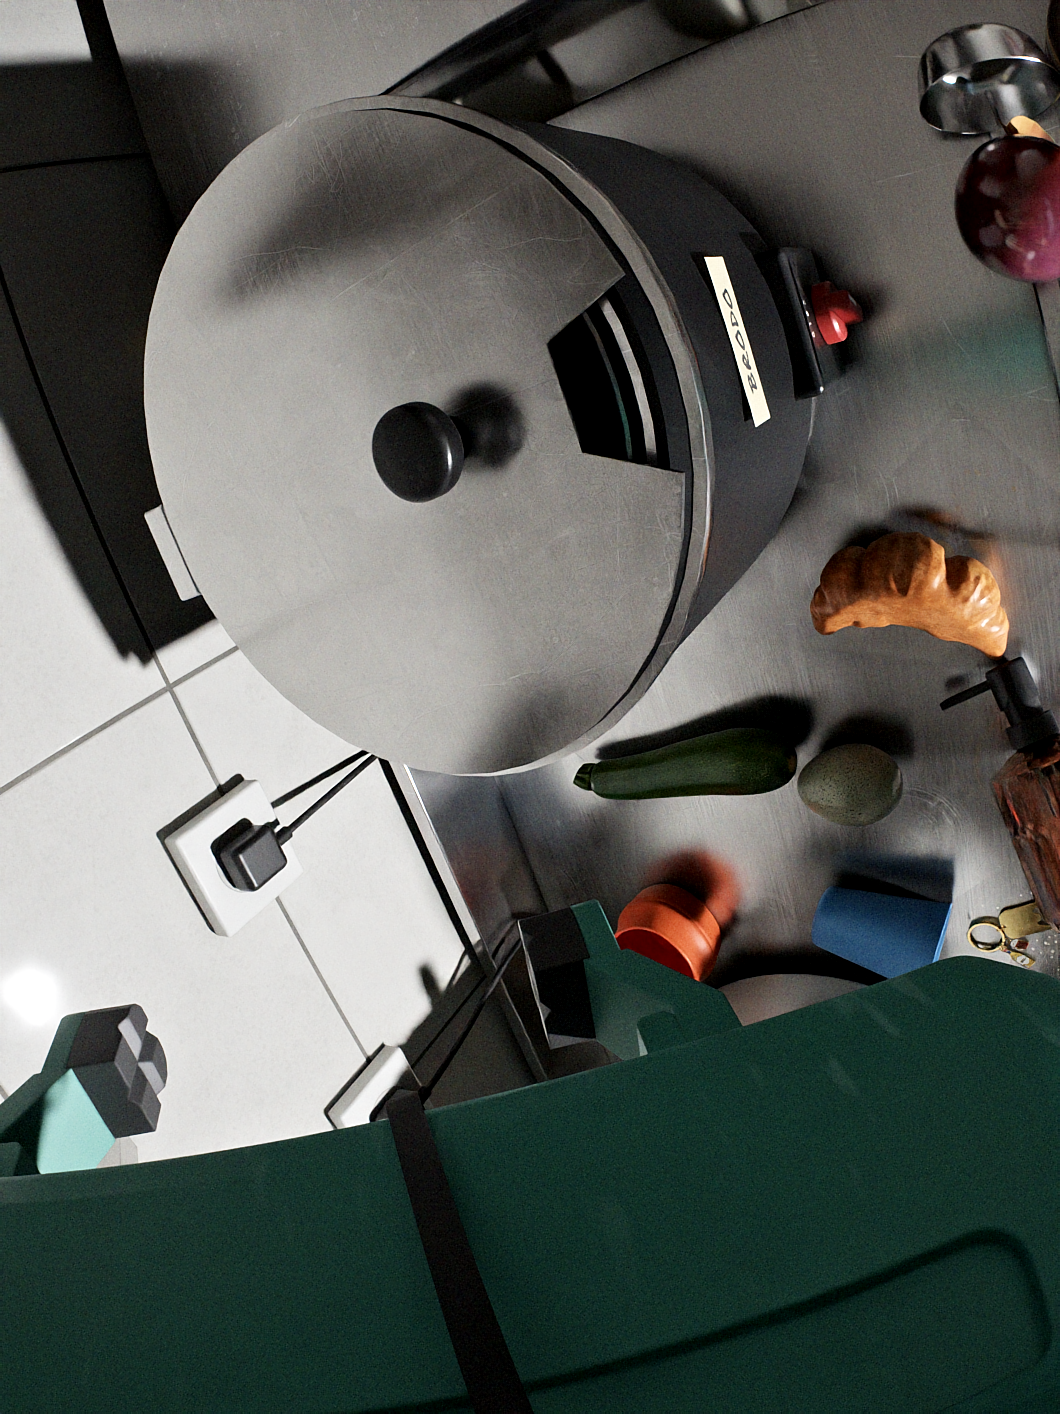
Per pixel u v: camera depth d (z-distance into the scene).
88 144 0.517
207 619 0.606
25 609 0.491
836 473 0.524
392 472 0.334
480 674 0.406
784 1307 0.068
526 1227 0.081
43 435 0.503
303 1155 0.093
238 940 0.604
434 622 0.405
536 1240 0.079
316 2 0.412
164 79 0.488
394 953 0.732
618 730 0.714
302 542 0.425
